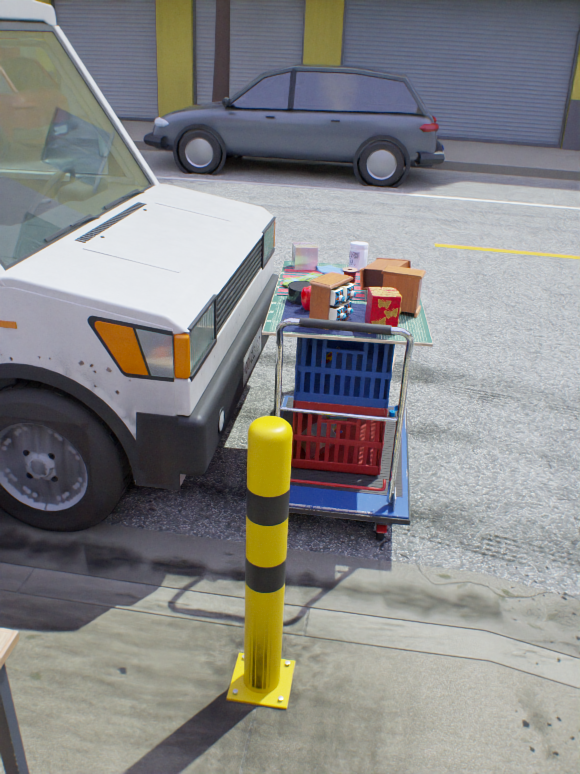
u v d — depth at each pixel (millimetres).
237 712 2024
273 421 1733
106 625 2303
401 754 1920
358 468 2807
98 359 2305
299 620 2363
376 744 1946
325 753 1915
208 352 2496
